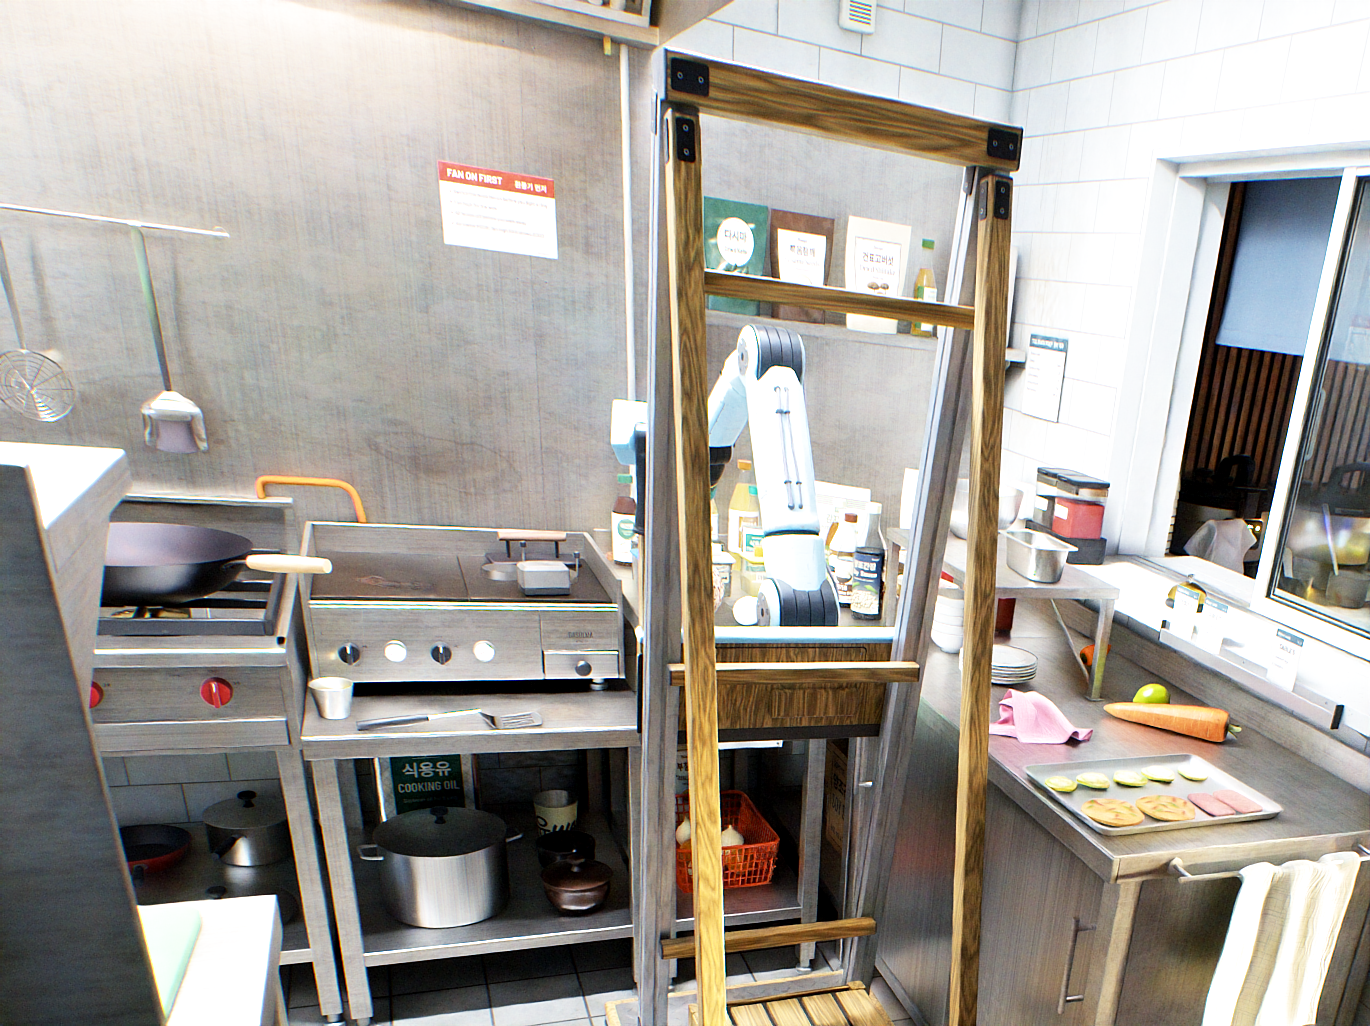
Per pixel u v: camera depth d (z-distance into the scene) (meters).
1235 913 1.685
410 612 2.288
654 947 2.100
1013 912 2.039
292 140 2.292
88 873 0.631
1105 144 2.512
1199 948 1.797
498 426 2.670
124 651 1.941
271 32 2.210
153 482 2.435
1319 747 2.080
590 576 2.670
